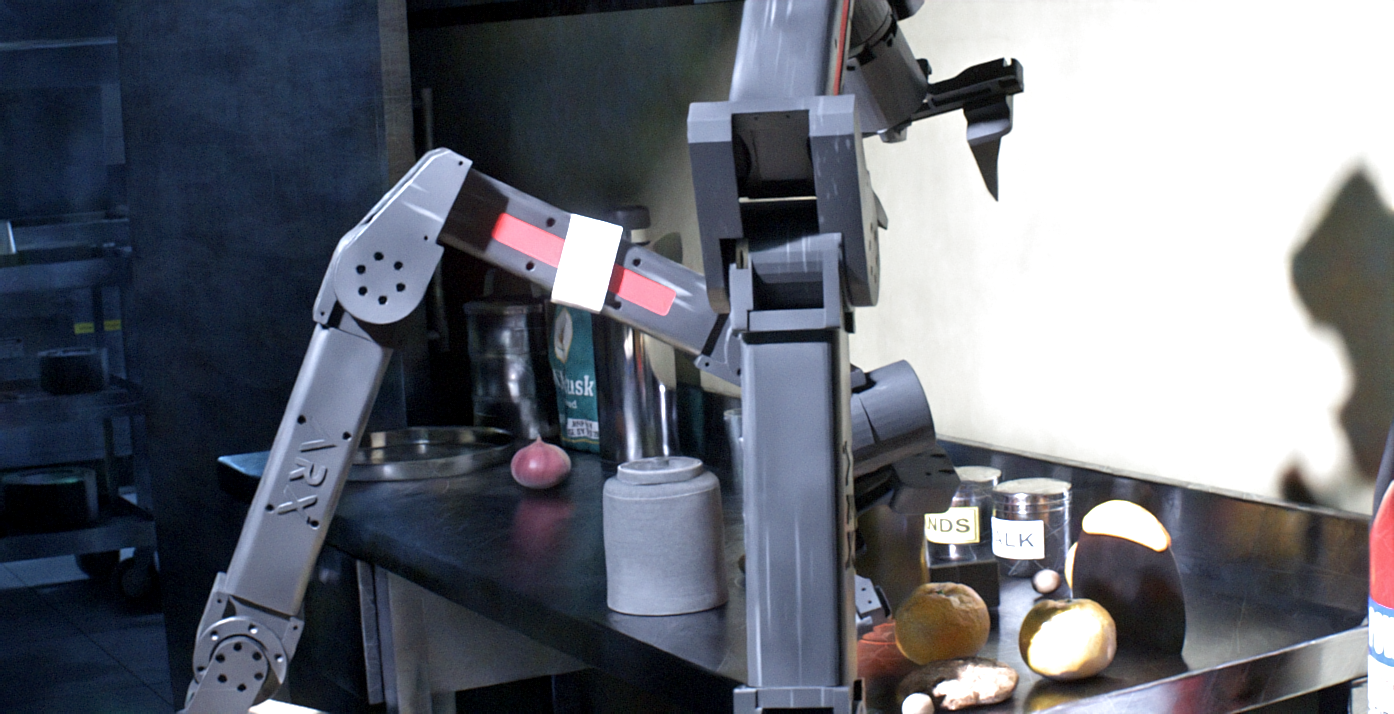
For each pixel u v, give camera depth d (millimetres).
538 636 2047
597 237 1537
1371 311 1763
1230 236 1906
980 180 2217
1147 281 2006
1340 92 1780
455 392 3389
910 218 2326
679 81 2729
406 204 1506
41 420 5740
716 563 1979
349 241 1513
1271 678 1689
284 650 1514
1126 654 1724
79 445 7389
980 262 2226
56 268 5761
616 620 1951
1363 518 1744
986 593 1896
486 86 3214
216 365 3574
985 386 2231
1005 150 2179
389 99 3052
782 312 1250
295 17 3252
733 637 1870
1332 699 1744
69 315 7378
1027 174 2151
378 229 1504
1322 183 1805
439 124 3370
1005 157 2179
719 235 1255
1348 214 1780
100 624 5687
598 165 2929
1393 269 1739
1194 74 1934
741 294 1255
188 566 3742
